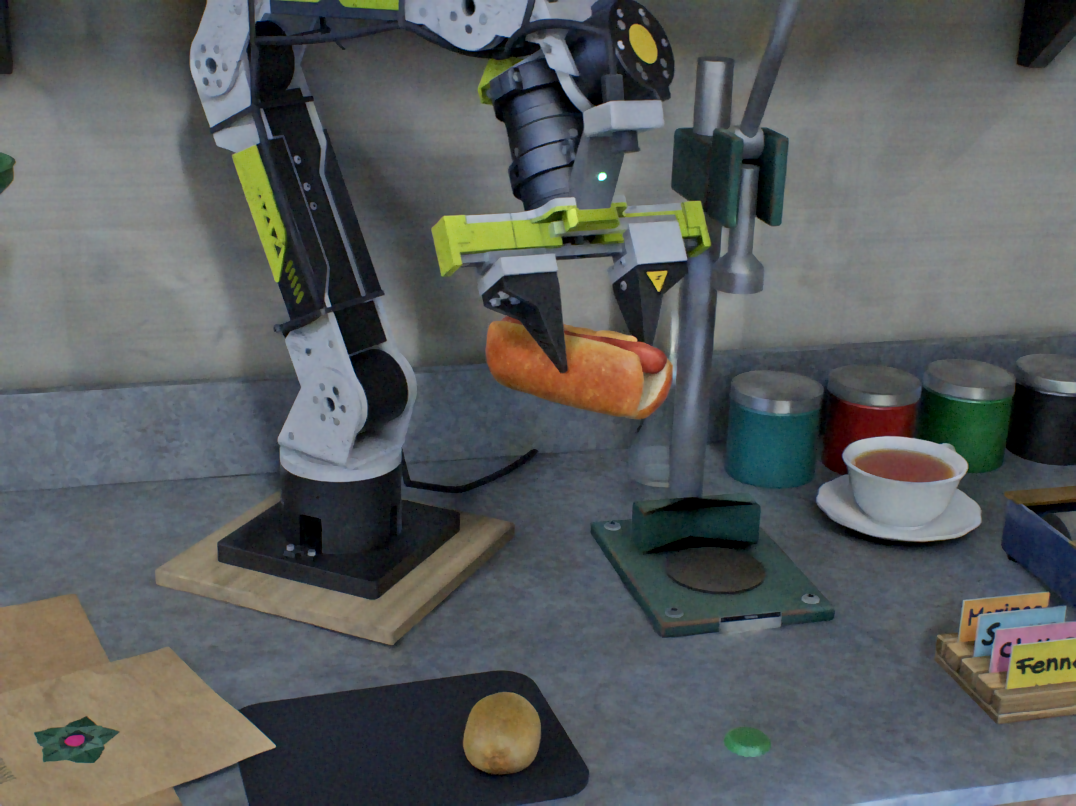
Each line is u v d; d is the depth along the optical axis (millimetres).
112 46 1287
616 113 929
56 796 957
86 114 1300
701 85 1184
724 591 1216
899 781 1009
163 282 1364
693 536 1305
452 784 981
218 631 1159
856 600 1241
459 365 1456
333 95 1347
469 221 982
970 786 1007
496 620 1190
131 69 1297
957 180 1533
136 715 1044
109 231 1337
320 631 1164
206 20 1152
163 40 1295
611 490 1425
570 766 1004
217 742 1015
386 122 1367
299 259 1148
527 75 1010
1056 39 1441
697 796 986
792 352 1532
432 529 1265
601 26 948
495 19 1002
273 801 958
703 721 1067
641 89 976
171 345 1385
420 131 1378
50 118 1293
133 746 1010
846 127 1483
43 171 1306
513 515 1368
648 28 995
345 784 977
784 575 1251
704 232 1051
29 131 1292
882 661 1152
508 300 1001
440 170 1394
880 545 1337
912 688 1118
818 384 1457
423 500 1390
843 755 1035
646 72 978
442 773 992
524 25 981
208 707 1057
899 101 1488
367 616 1158
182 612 1184
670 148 1444
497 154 1403
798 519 1381
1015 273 1587
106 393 1367
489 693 1084
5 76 1273
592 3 1029
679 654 1151
